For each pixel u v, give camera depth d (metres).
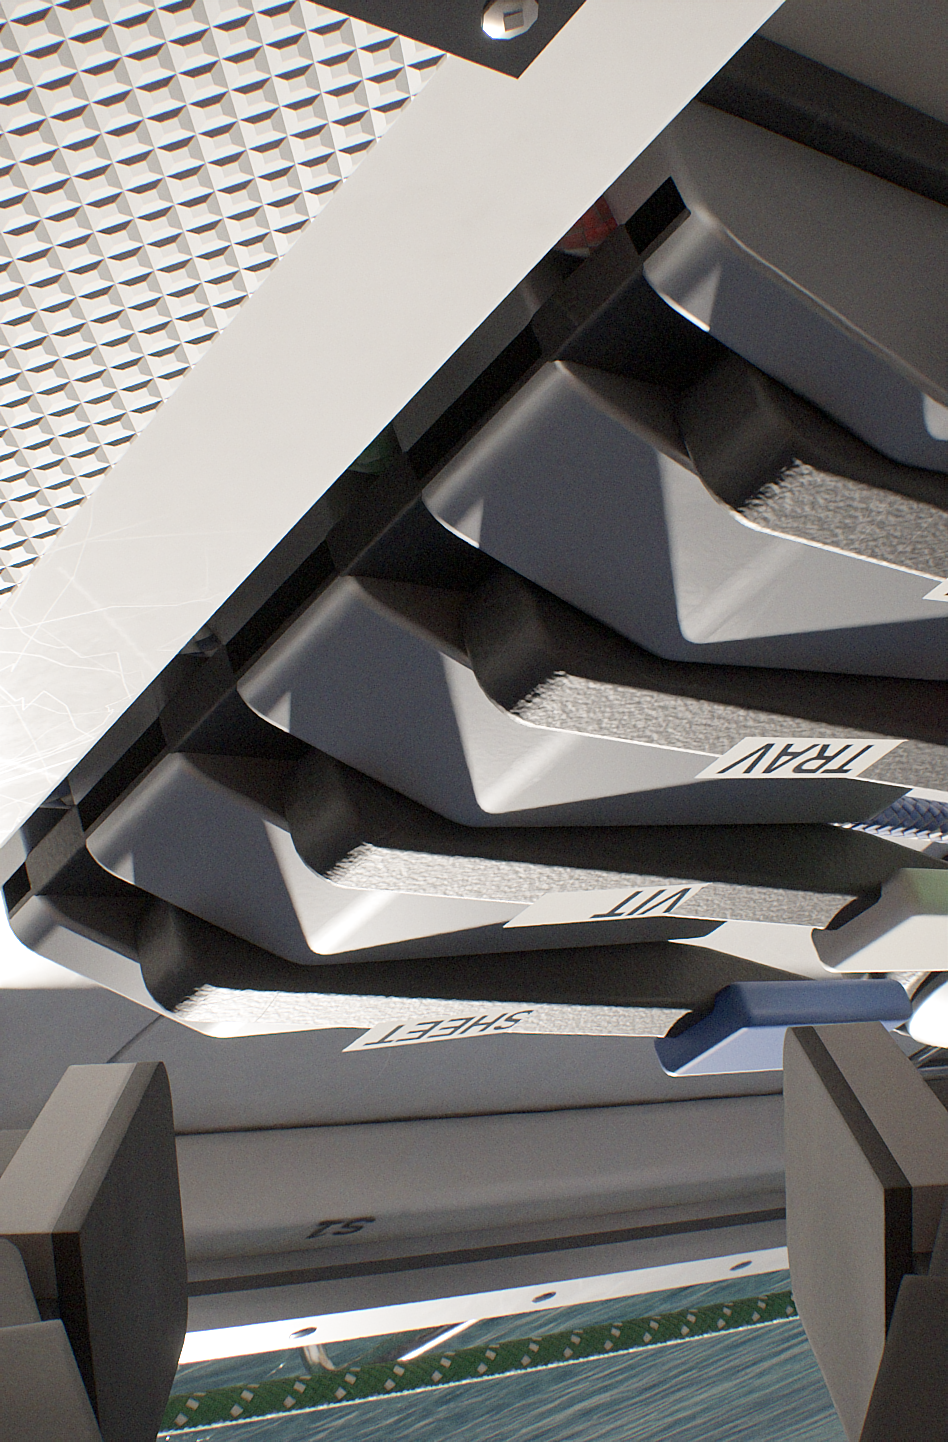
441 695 0.283
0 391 0.205
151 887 0.318
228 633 0.291
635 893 0.328
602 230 0.247
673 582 0.264
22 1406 0.079
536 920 0.321
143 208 0.189
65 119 0.176
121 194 0.186
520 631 0.267
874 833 0.475
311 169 0.191
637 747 0.299
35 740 0.270
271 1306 0.582
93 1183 0.122
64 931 0.328
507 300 0.251
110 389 0.210
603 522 0.258
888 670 0.308
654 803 0.322
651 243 0.233
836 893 0.358
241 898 0.318
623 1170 0.666
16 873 0.332
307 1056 0.547
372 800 0.296
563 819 0.314
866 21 0.262
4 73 0.169
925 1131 0.123
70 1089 0.142
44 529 0.228
